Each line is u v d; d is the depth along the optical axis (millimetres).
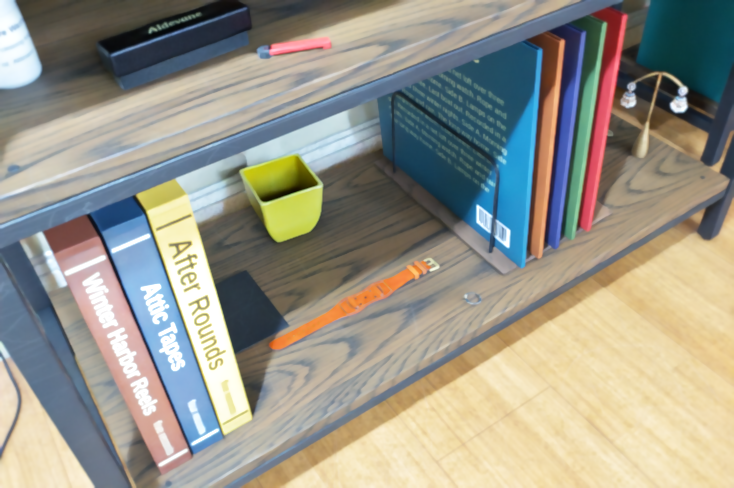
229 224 1001
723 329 987
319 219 1000
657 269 1078
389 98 991
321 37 548
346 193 1041
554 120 761
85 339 855
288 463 864
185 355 641
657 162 1063
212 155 484
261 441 741
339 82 512
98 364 826
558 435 876
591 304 1032
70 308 894
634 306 1025
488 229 927
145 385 629
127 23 581
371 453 869
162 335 610
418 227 978
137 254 546
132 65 490
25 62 505
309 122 516
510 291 883
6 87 509
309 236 975
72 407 537
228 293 899
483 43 573
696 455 848
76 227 522
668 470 836
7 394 959
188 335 642
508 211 863
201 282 605
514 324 1011
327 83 507
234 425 749
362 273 917
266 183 973
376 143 1187
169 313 600
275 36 552
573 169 863
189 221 561
